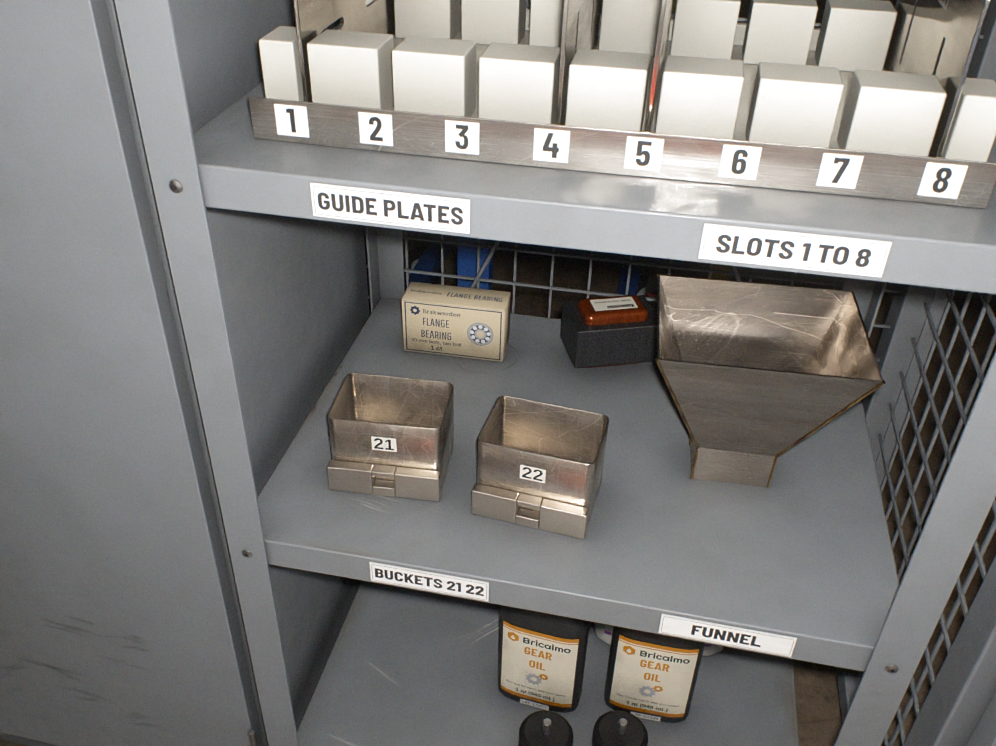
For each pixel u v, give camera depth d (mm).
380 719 1119
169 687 1002
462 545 833
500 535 844
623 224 582
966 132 584
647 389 1036
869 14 745
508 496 843
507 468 836
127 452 799
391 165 629
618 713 1090
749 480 903
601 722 1080
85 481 834
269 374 919
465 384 1039
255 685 1004
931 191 583
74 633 981
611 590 792
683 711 1106
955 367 1977
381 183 604
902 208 582
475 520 859
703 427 858
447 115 623
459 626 1235
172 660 971
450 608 1260
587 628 1052
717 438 870
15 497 869
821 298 885
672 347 872
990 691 754
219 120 693
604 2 783
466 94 646
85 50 589
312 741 1094
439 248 2041
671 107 614
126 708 1047
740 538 846
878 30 751
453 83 636
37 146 638
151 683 1005
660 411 1003
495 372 1059
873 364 782
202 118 721
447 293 1062
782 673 1184
